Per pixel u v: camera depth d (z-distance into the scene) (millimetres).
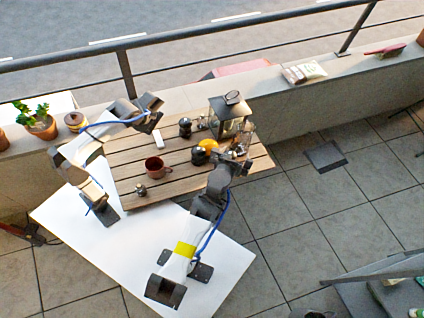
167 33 1192
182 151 1330
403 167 2181
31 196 1747
